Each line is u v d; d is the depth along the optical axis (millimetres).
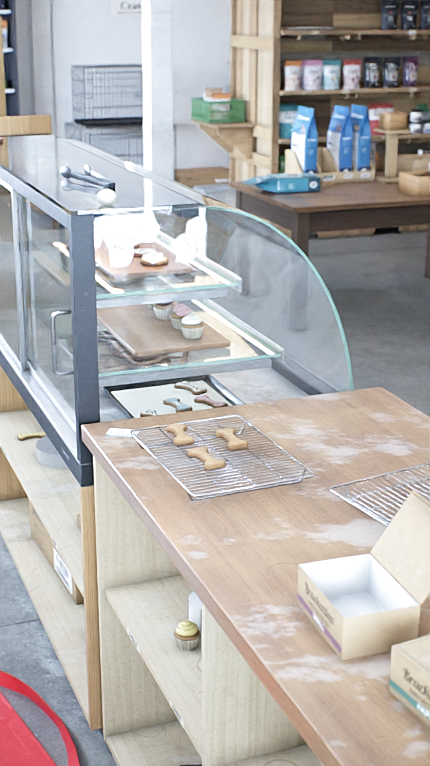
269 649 1642
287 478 2229
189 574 1888
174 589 2609
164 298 2527
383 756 1407
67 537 3016
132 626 2454
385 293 7305
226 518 2057
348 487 2188
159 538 2031
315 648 1645
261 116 8840
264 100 8750
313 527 2023
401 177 6687
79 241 2405
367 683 1560
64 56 10767
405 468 2277
